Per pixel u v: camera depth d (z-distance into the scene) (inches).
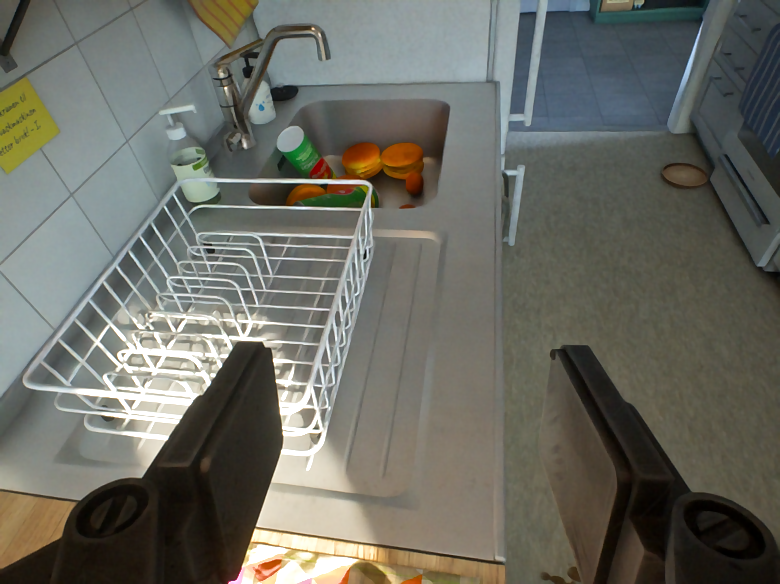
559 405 3.94
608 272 75.37
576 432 3.53
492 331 24.75
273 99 46.40
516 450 56.61
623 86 118.97
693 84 94.16
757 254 70.76
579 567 3.45
